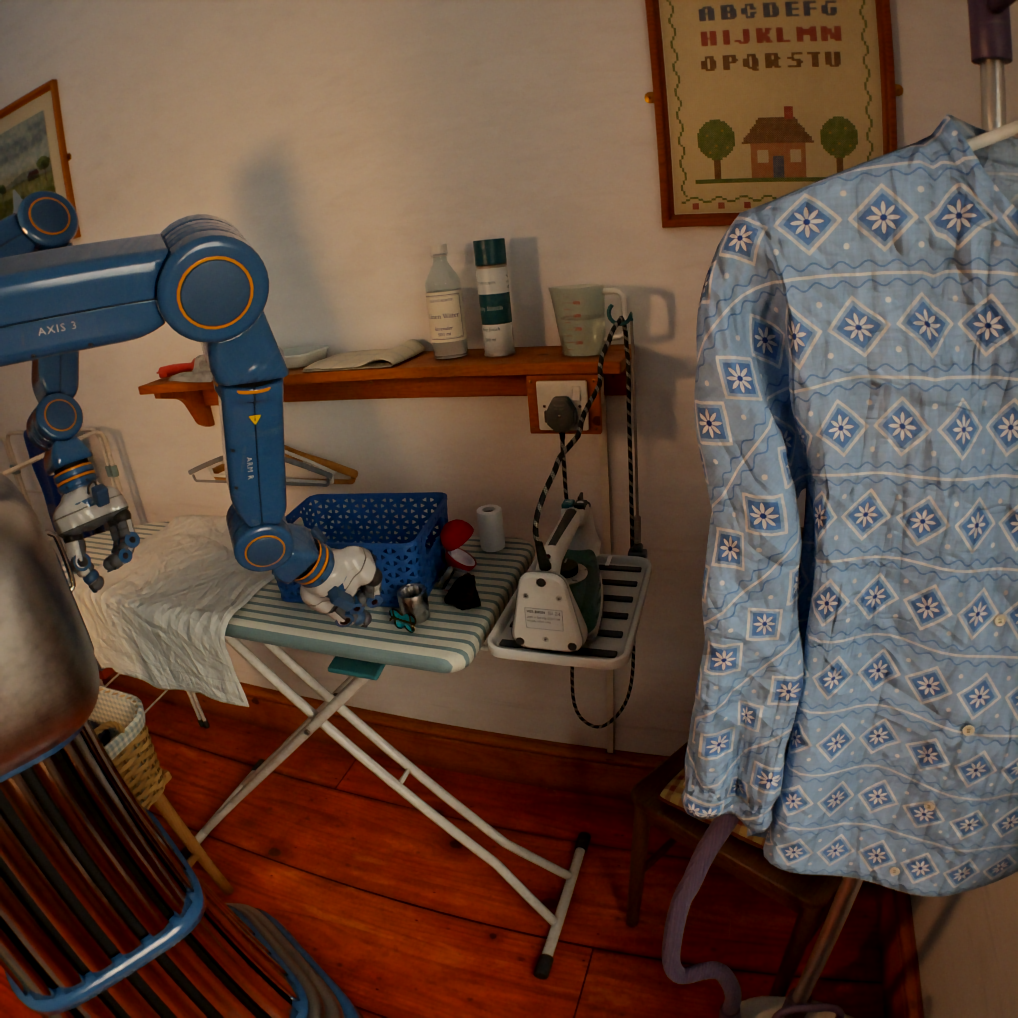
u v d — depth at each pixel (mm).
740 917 1243
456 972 1200
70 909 629
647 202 1057
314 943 1276
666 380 1176
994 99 360
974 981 692
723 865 989
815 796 504
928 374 356
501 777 1725
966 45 771
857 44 829
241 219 1313
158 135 1287
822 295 362
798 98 898
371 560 819
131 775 1087
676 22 906
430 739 1750
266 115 1195
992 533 390
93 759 658
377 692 1770
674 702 1464
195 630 1005
